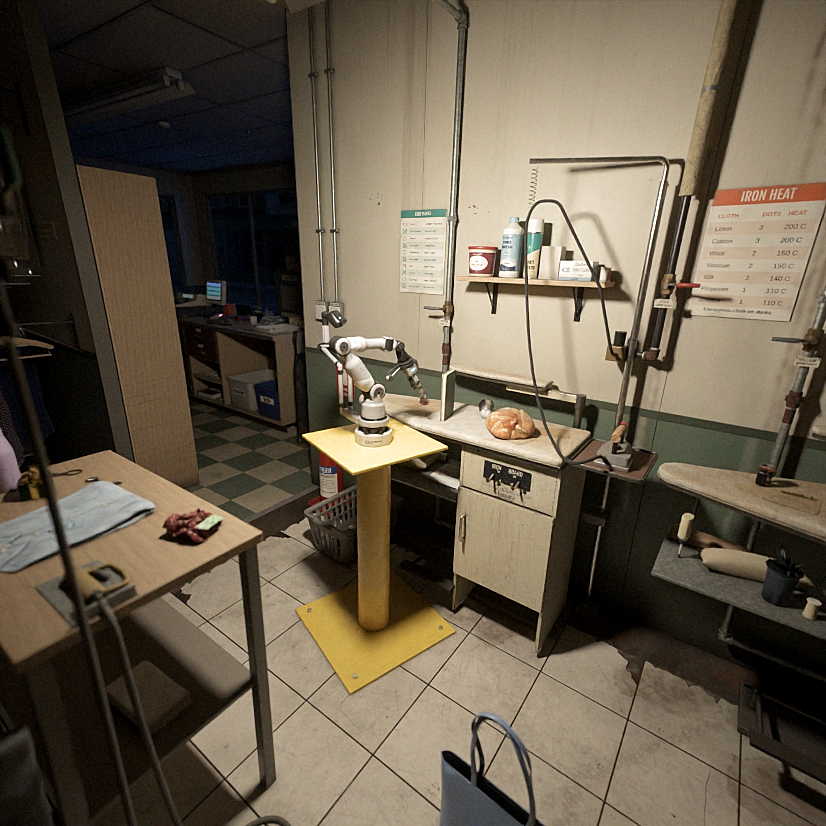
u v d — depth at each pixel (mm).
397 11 2135
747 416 1728
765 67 1487
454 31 2008
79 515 1235
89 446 3080
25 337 2721
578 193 1873
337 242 2679
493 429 1821
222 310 5072
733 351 1703
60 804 954
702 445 1836
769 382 1666
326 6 2318
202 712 1252
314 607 2180
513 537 1847
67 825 974
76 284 2560
